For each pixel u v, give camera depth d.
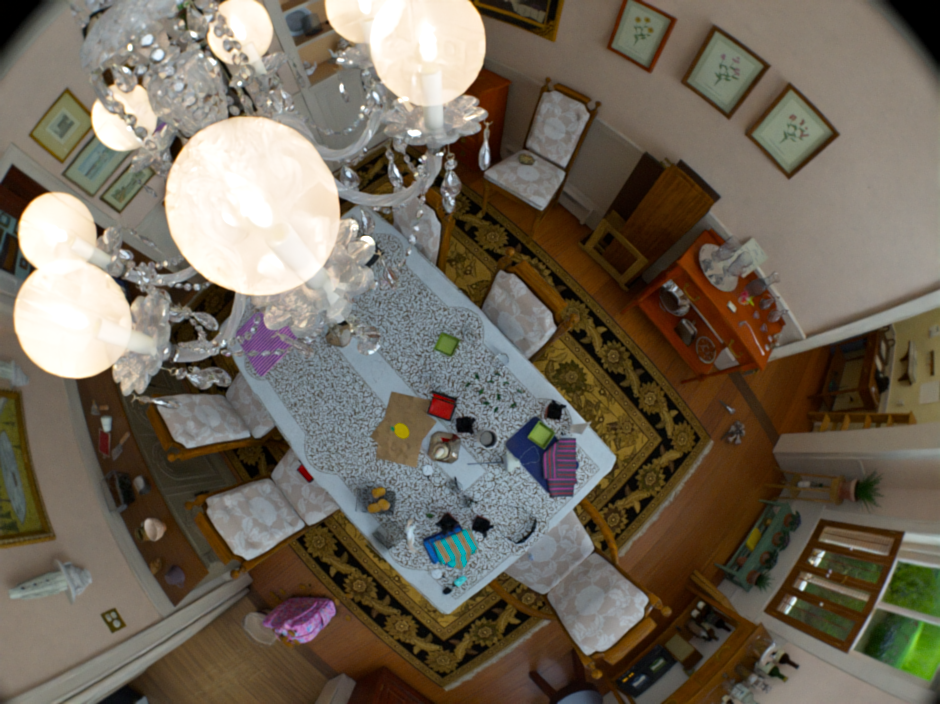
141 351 0.246
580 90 1.362
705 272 1.369
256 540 1.101
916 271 0.415
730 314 1.354
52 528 0.632
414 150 2.394
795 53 0.348
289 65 1.251
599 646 0.930
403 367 1.326
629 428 2.046
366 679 1.682
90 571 0.741
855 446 1.183
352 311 1.362
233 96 1.182
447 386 1.316
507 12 1.104
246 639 1.743
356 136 2.206
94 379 1.278
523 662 1.781
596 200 2.037
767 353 1.326
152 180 1.199
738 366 1.495
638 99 1.156
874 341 1.455
